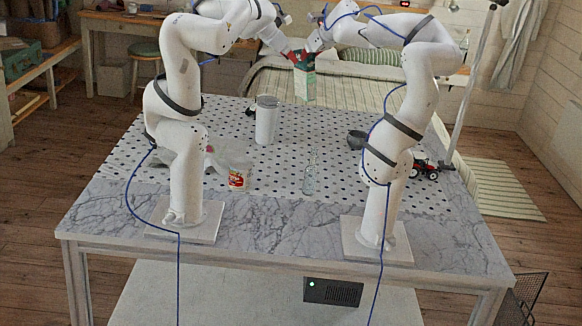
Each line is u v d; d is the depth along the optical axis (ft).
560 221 11.561
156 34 13.840
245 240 4.879
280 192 5.708
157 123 4.550
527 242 10.671
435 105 4.178
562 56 13.806
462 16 14.488
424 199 5.913
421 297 8.827
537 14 13.964
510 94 15.517
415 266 4.809
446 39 4.326
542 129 14.442
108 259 8.820
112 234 4.743
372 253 4.822
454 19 14.538
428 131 7.711
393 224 4.870
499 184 12.786
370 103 11.643
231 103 7.838
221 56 14.352
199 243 4.764
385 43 4.565
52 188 10.538
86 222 4.859
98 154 11.982
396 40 4.380
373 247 4.878
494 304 4.981
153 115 4.485
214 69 15.574
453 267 4.857
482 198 12.068
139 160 5.997
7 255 8.638
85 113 13.866
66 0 13.741
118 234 4.752
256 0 4.808
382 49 14.173
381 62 13.727
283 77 12.603
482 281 4.802
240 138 6.801
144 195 5.369
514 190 12.574
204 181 5.740
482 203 11.859
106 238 4.723
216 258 4.830
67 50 14.092
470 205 5.912
